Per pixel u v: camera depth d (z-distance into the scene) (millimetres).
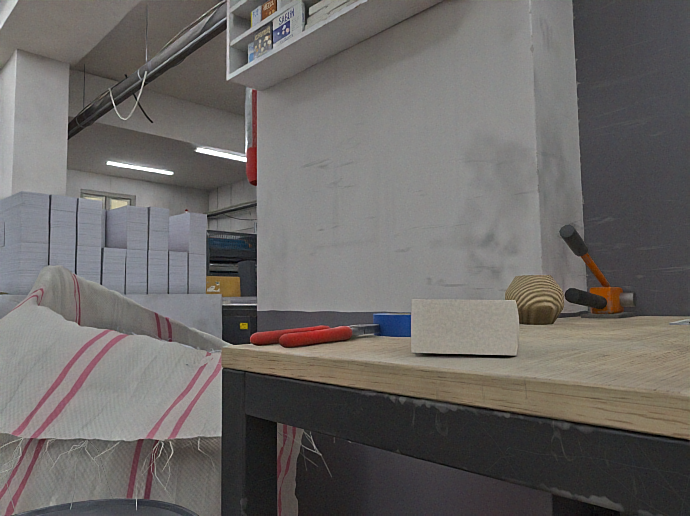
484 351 380
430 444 334
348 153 1451
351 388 388
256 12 1611
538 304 803
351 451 1392
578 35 1230
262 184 1738
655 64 1111
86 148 8095
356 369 382
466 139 1179
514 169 1092
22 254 1539
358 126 1428
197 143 6275
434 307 391
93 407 915
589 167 1199
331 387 402
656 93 1107
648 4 1125
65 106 4619
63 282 1241
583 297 911
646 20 1127
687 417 235
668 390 242
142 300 1775
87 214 1689
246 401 482
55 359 975
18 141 4345
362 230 1399
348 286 1428
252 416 489
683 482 235
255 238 7893
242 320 6319
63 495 852
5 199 1652
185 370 1007
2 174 4545
